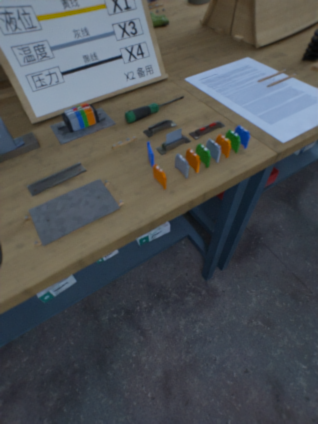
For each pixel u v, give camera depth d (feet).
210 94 2.527
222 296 3.892
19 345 3.573
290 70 2.795
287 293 3.882
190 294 3.927
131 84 2.581
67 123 2.116
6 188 1.835
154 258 4.322
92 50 2.333
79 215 1.617
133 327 3.668
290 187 5.198
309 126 2.151
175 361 3.387
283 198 5.027
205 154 1.822
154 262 4.277
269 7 3.061
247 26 3.219
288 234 4.520
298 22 3.318
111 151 2.048
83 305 3.886
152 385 3.232
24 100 2.207
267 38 3.173
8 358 3.482
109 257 3.557
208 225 3.838
